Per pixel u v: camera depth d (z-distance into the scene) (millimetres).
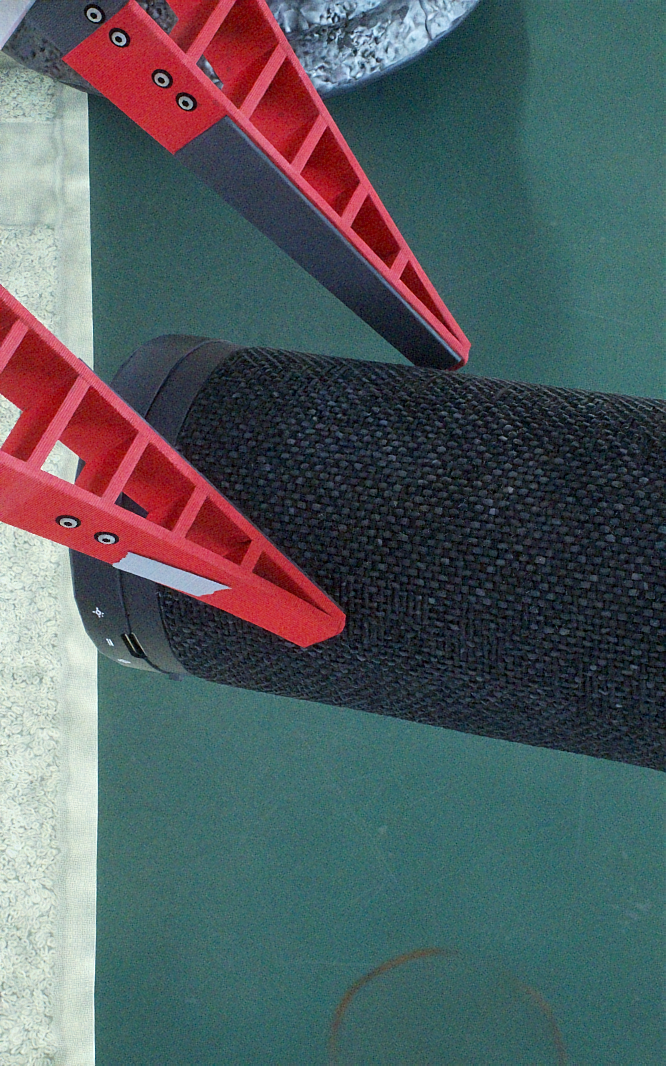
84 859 657
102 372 753
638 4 848
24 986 636
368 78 786
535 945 651
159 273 776
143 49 425
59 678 688
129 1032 635
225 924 652
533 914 656
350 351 760
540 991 644
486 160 806
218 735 684
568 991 644
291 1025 637
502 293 775
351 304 452
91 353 751
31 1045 628
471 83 825
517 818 672
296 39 770
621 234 790
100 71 433
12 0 410
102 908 654
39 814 664
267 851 665
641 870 665
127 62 429
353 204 444
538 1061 633
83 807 666
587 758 683
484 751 684
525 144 810
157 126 437
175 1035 635
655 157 809
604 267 782
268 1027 637
